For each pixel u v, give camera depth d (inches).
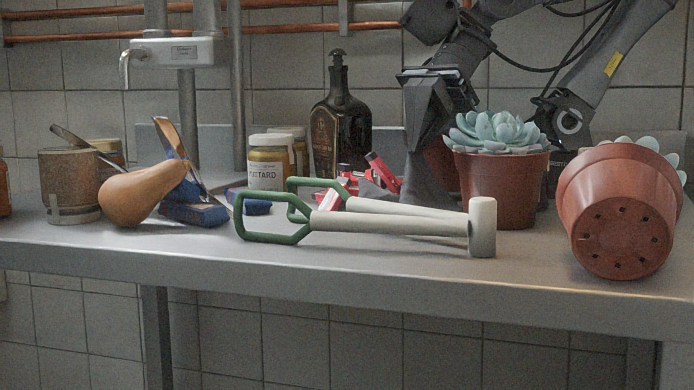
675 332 22.79
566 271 25.79
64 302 63.06
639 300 23.01
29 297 64.45
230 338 57.46
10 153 62.15
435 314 25.61
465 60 37.78
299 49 50.83
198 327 58.54
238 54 47.94
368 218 28.65
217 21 44.20
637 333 23.22
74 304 62.69
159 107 55.88
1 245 32.49
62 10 56.21
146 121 56.54
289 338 55.49
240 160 49.21
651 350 42.93
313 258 28.11
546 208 37.30
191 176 35.48
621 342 46.56
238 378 57.91
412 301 25.82
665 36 42.41
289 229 33.31
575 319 23.85
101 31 56.50
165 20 45.68
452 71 36.31
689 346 23.84
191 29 52.46
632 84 43.52
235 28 47.57
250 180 40.74
